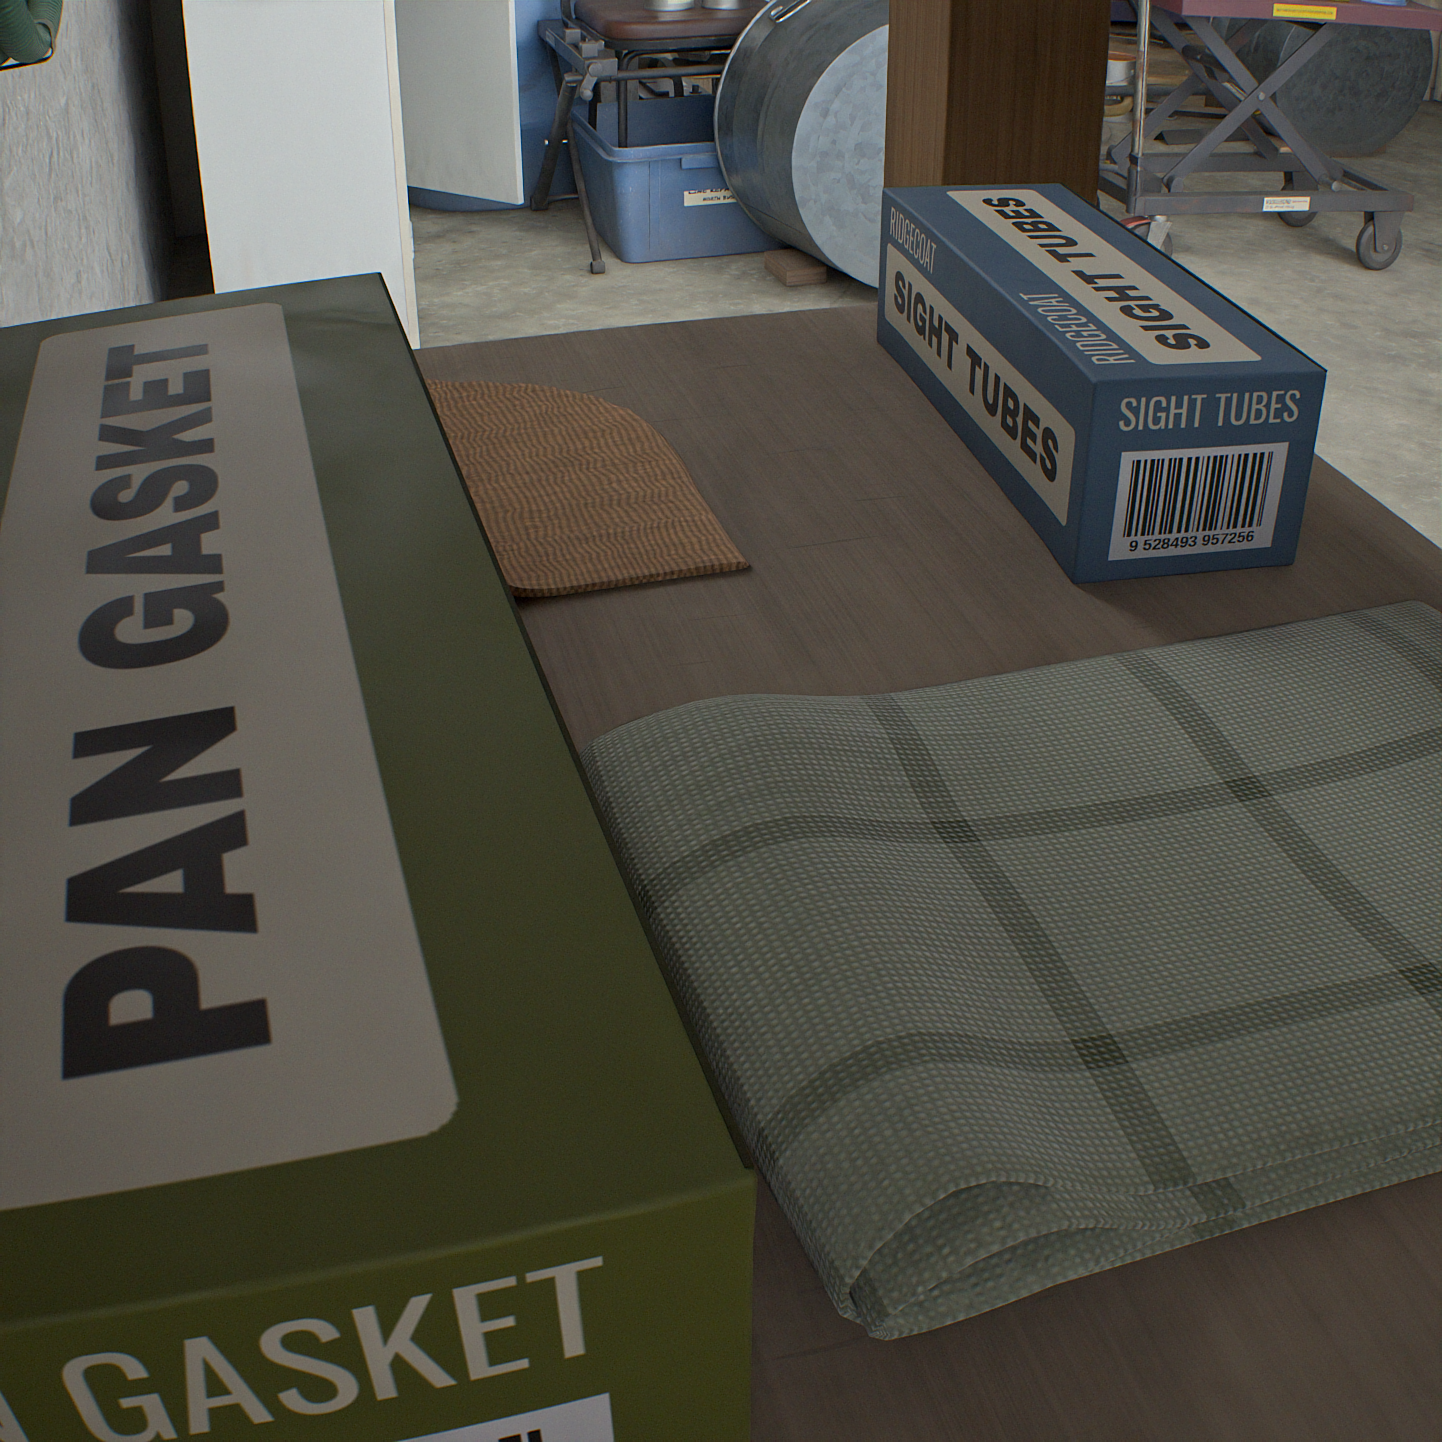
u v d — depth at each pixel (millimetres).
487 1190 151
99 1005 172
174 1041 167
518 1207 150
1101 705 380
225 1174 152
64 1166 152
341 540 266
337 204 2789
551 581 437
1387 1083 271
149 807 203
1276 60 4237
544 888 190
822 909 299
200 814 202
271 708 223
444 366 583
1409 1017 285
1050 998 293
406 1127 158
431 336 3055
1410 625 411
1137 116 3171
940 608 430
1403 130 4915
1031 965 301
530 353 593
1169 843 335
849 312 631
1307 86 4300
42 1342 137
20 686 228
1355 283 3417
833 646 414
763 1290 248
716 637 417
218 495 282
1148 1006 292
